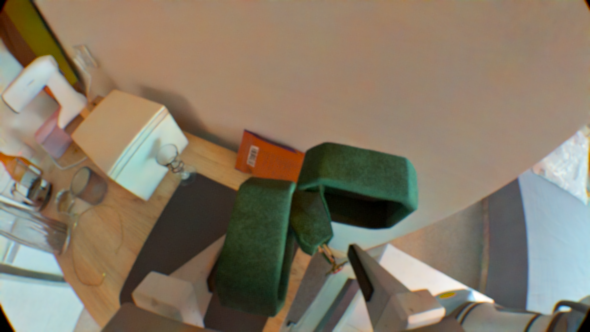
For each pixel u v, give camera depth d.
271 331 0.214
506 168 0.161
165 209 0.302
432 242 1.042
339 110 0.219
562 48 0.053
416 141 0.204
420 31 0.115
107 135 0.254
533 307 0.349
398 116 0.190
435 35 0.111
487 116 0.135
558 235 0.494
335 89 0.198
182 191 0.322
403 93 0.166
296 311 0.863
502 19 0.073
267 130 0.312
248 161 0.329
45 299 0.417
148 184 0.304
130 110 0.285
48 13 0.227
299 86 0.214
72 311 0.581
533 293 0.383
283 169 0.310
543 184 0.674
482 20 0.082
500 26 0.077
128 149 0.244
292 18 0.150
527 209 0.601
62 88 0.265
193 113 0.366
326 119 0.240
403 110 0.181
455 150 0.185
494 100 0.120
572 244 0.441
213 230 0.289
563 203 0.590
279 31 0.165
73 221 0.267
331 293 0.742
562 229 0.505
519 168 0.149
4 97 0.133
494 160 0.164
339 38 0.150
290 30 0.160
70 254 0.228
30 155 0.458
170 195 0.319
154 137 0.290
